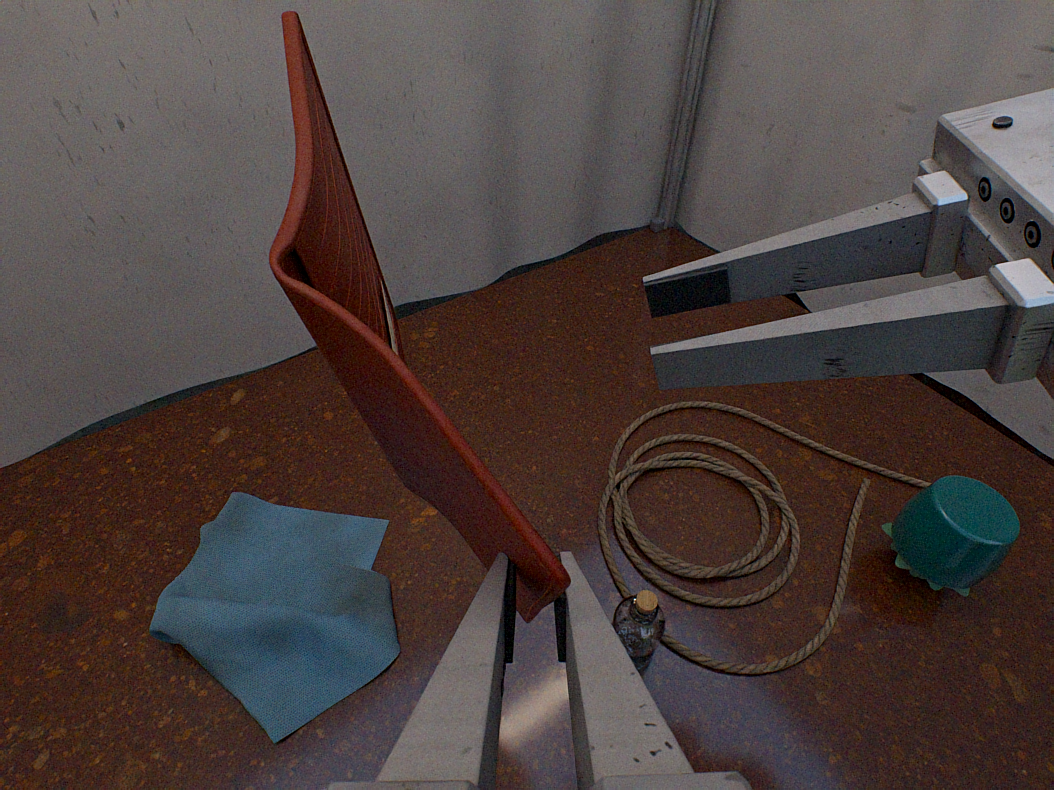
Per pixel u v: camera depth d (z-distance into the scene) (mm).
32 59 439
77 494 568
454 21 599
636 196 939
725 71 791
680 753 80
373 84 605
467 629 121
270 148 570
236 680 443
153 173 527
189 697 440
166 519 552
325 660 455
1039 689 463
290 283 142
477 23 610
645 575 524
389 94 621
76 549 526
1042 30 509
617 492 592
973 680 467
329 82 574
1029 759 426
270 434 632
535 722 437
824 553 548
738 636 489
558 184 827
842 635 492
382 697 446
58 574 507
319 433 635
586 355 743
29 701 433
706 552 546
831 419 675
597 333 775
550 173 808
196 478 587
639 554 542
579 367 726
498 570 158
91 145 492
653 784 69
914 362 180
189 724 427
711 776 70
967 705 453
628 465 608
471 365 722
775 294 225
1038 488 611
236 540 525
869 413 684
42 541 530
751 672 463
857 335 175
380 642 464
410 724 87
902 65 612
